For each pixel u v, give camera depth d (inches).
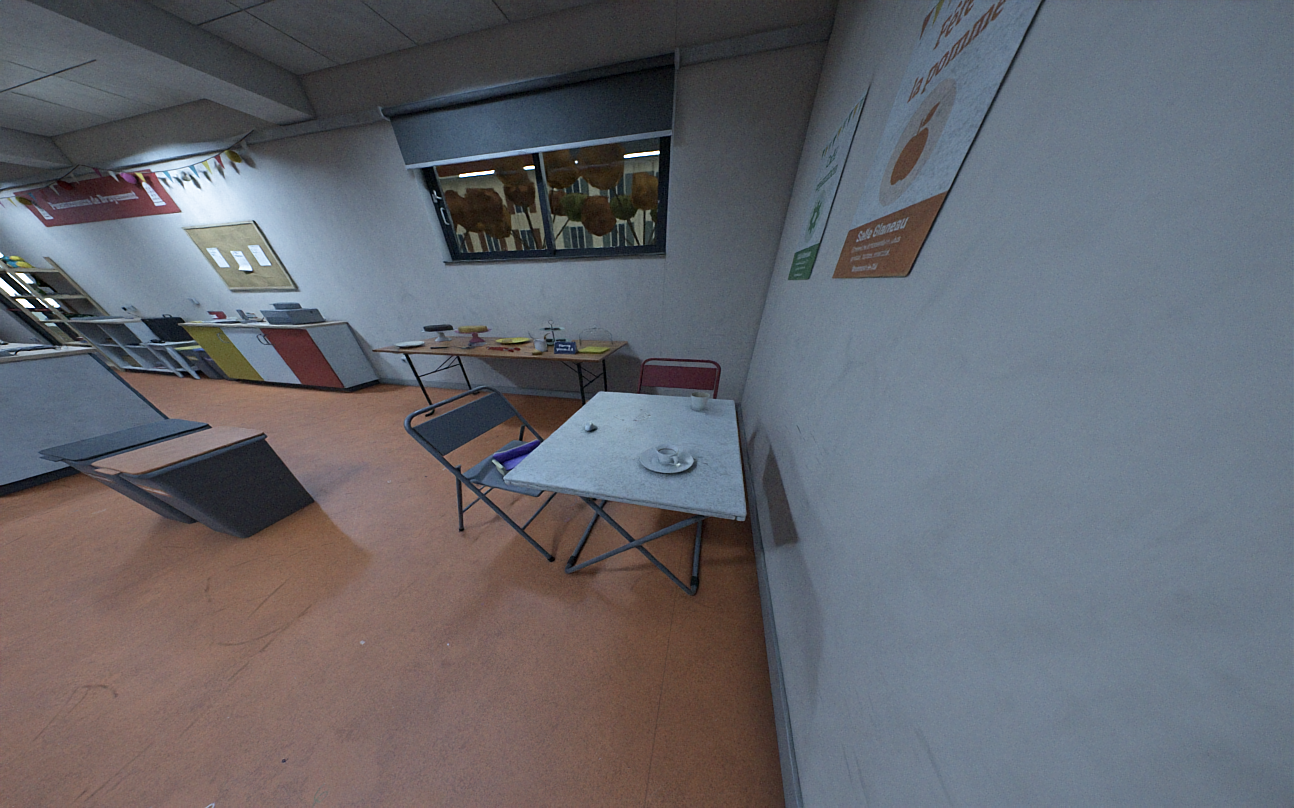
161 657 36.50
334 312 121.75
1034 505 10.98
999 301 13.57
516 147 73.79
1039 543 10.65
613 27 59.78
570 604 41.82
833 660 22.45
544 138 71.45
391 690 33.18
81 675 34.91
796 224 57.88
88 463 45.88
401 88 73.68
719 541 51.61
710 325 89.06
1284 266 6.80
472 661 35.64
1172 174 8.77
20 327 194.34
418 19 61.71
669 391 105.67
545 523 56.11
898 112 24.95
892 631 16.99
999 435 12.65
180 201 108.33
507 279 95.87
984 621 12.10
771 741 29.07
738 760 27.95
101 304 157.61
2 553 51.48
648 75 61.53
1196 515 7.46
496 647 36.98
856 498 22.70
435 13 60.42
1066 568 9.80
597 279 89.13
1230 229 7.61
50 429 69.61
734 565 47.20
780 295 62.76
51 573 47.67
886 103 27.75
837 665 21.84
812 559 28.60
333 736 29.84
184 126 92.05
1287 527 6.31
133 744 29.52
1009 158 14.18
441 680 33.96
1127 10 10.46
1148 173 9.29
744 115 62.50
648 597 42.59
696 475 30.76
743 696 32.26
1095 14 11.45
